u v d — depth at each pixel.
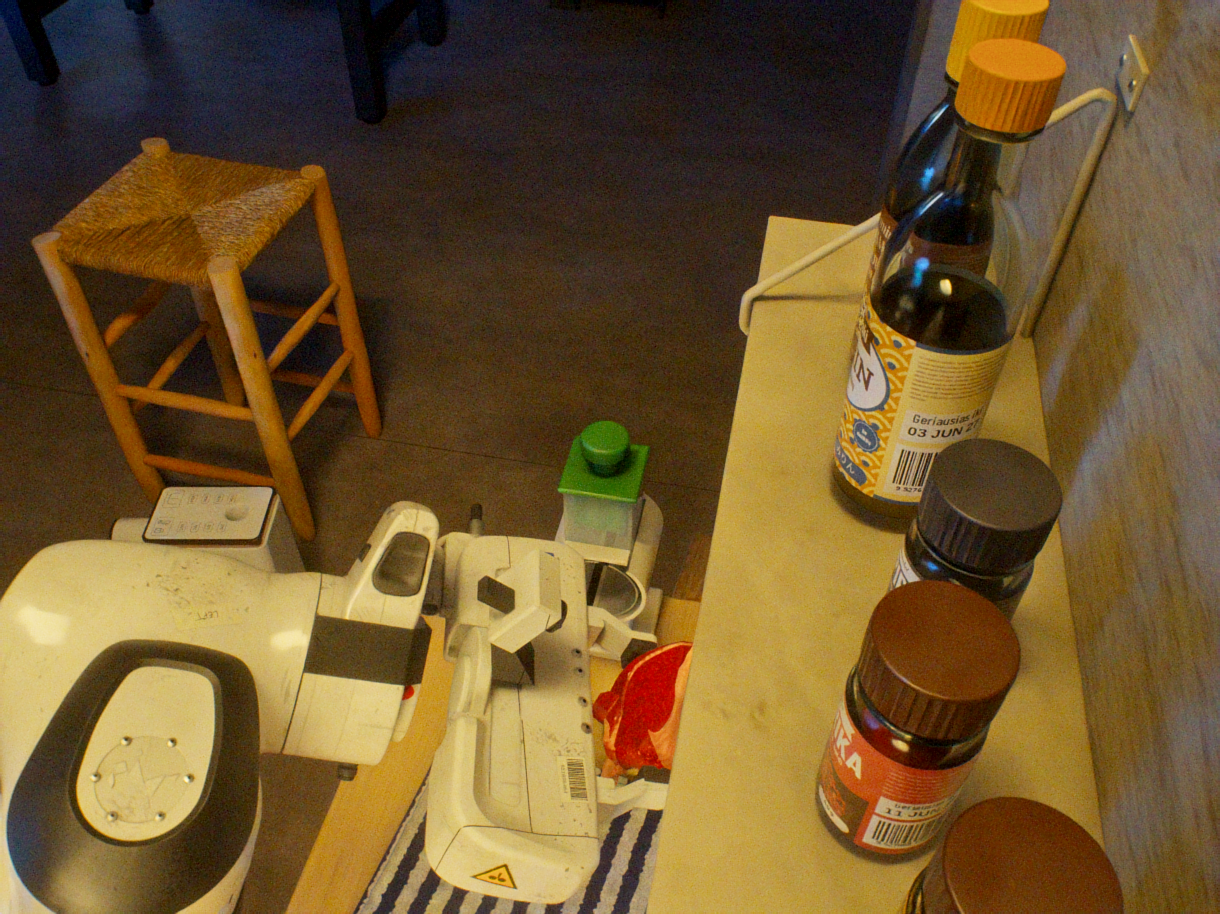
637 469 0.795
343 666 0.464
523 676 0.503
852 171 3.375
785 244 0.602
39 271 2.875
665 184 3.288
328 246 2.048
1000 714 0.381
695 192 3.258
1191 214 0.356
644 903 0.806
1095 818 0.353
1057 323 0.503
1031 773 0.365
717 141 3.498
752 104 3.700
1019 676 0.393
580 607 0.570
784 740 0.372
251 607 0.465
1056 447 0.473
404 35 4.053
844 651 0.400
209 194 1.907
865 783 0.311
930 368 0.377
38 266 2.892
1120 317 0.413
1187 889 0.286
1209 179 0.346
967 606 0.291
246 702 0.431
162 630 0.441
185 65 3.819
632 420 2.495
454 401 2.529
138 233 1.808
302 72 3.800
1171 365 0.354
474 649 0.518
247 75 3.772
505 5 4.289
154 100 3.616
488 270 2.928
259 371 1.855
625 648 0.586
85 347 1.915
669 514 2.279
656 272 2.940
